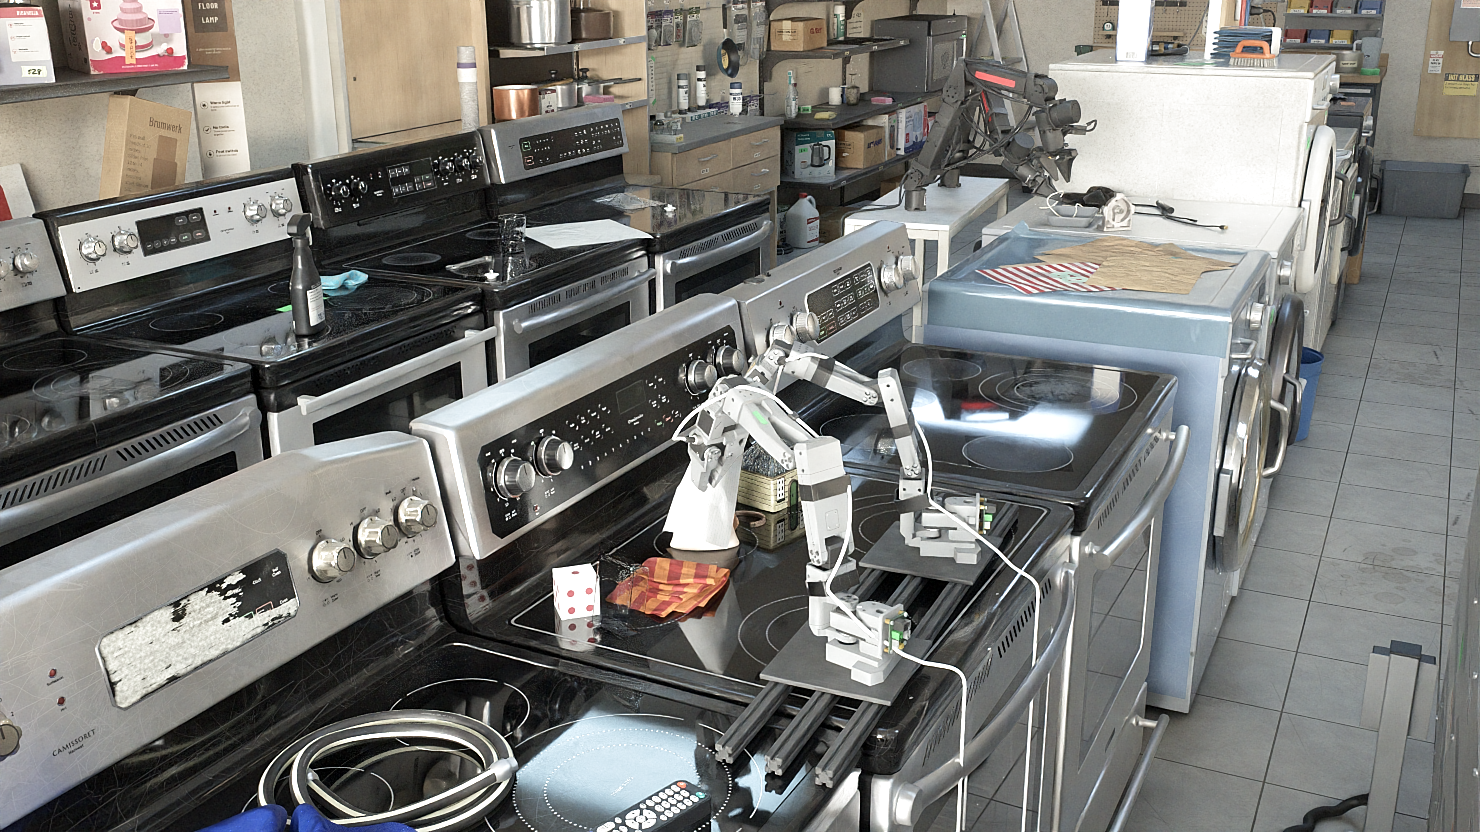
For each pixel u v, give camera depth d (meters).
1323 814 2.979
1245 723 3.347
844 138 8.487
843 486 1.667
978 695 1.877
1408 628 3.797
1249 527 3.581
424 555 1.742
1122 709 2.828
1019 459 2.410
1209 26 4.862
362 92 4.934
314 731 1.570
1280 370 3.821
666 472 2.255
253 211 3.631
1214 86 4.245
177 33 3.810
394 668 1.731
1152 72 4.313
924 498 1.935
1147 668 3.047
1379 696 2.784
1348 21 9.517
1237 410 3.258
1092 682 2.961
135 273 3.337
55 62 3.960
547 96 5.574
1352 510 4.573
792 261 2.684
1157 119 4.343
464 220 4.400
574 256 3.970
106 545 1.385
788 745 1.523
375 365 3.294
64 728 1.317
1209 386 3.105
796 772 1.513
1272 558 4.228
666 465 2.254
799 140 8.087
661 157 6.210
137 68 3.772
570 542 2.028
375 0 4.932
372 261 3.929
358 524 1.649
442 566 1.769
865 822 1.637
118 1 3.707
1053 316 3.214
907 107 8.987
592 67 6.155
